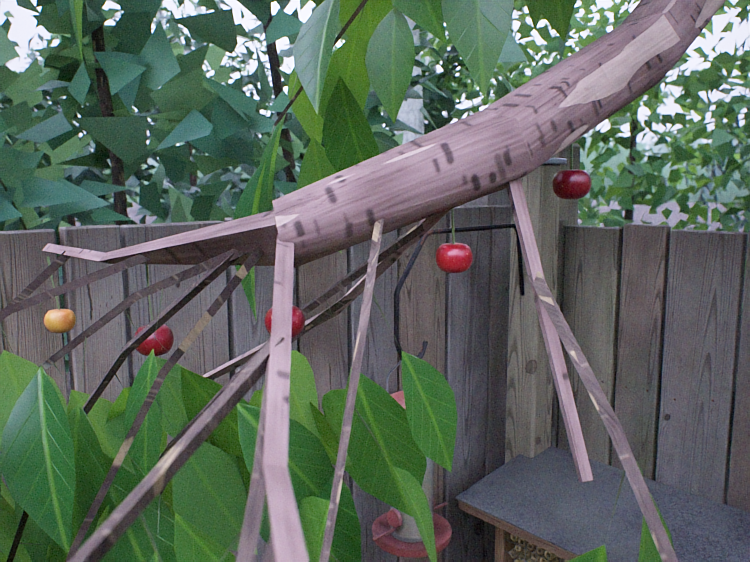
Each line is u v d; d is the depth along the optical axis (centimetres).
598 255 111.3
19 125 193.2
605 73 38.3
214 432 38.8
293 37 175.8
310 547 32.0
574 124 37.0
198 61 160.9
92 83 164.2
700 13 44.1
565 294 116.8
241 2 159.1
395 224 34.4
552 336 32.8
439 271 108.5
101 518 34.4
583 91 37.3
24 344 66.2
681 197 757.9
